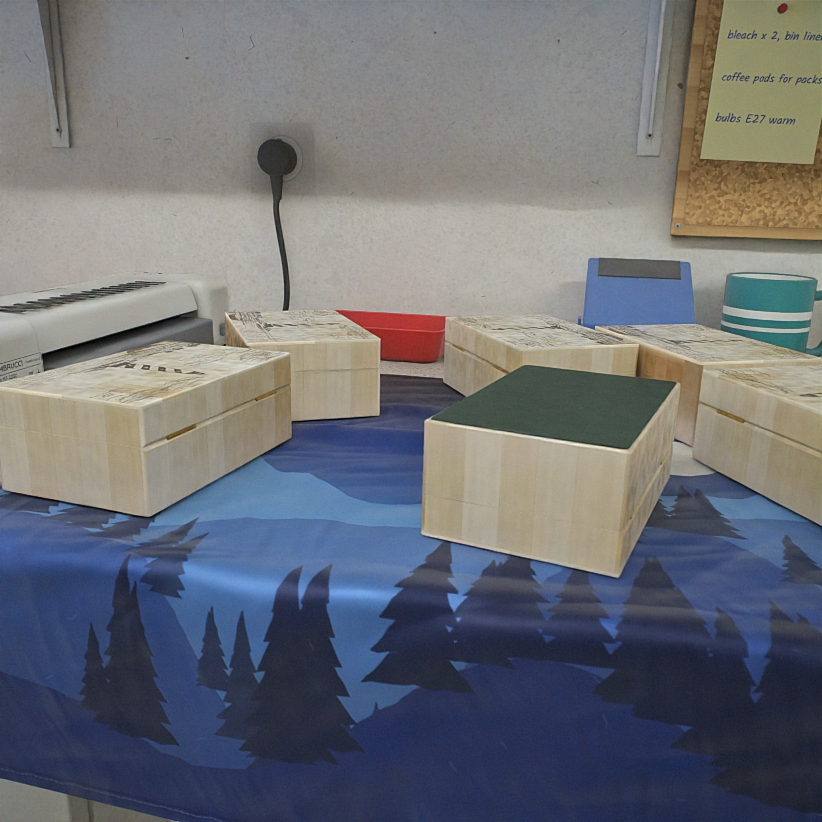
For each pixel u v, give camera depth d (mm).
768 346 592
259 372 490
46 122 954
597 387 449
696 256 834
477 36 825
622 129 818
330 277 927
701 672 308
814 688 300
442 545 384
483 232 876
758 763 313
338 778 359
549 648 320
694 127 789
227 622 347
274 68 879
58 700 384
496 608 327
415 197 882
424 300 910
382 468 489
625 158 825
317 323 644
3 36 938
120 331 653
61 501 426
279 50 873
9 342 512
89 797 396
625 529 355
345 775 358
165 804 386
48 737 392
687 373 543
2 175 985
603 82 811
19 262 1011
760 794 317
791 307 742
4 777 405
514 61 824
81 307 613
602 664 316
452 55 836
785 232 795
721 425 489
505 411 394
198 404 433
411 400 655
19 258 1010
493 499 371
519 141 843
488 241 877
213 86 899
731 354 557
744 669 305
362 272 917
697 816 323
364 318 904
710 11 759
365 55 855
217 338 803
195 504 426
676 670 310
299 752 359
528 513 365
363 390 590
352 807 362
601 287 781
